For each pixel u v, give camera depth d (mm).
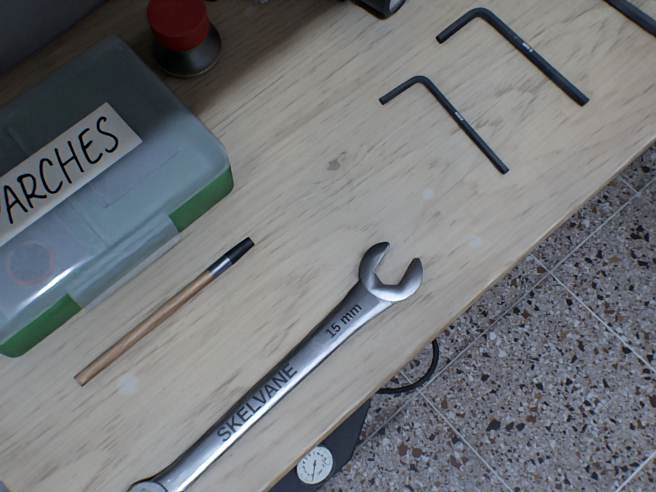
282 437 411
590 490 1263
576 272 1381
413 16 494
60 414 416
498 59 484
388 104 475
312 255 444
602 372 1323
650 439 1287
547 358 1332
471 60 484
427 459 1280
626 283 1373
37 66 486
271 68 484
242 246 438
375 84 479
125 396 419
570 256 1390
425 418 1301
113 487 404
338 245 445
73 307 421
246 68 484
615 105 472
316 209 453
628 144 464
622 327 1348
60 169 413
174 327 431
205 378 421
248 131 470
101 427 414
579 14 493
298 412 415
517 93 476
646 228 1406
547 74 477
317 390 419
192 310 434
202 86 480
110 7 499
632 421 1297
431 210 452
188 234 449
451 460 1279
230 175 438
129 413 416
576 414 1301
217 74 483
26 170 413
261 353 426
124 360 425
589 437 1289
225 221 451
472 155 463
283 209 453
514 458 1279
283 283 438
